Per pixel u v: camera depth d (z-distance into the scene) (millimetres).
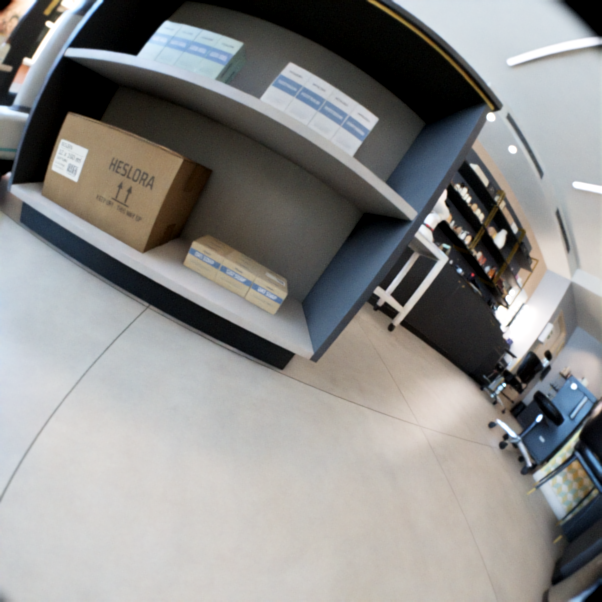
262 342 503
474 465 639
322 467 354
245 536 196
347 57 377
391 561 219
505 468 779
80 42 144
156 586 97
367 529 269
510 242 2391
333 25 274
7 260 239
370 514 300
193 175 412
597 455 340
